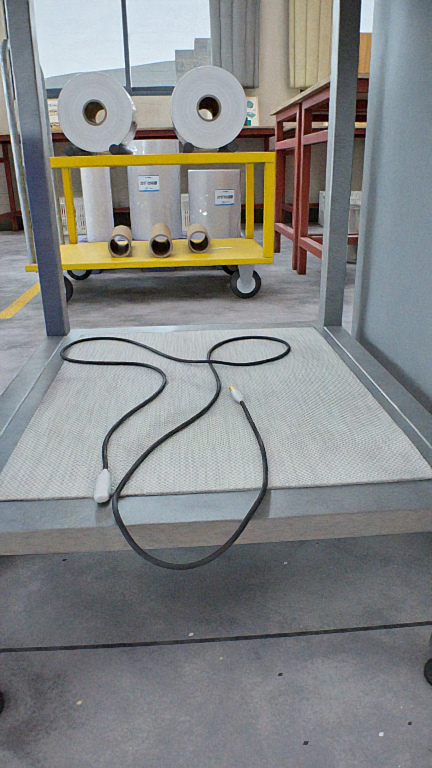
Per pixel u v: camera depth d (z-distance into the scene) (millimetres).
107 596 669
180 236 2893
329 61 4364
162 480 484
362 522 440
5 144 4499
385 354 836
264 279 2512
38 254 863
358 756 475
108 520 433
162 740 494
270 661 575
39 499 461
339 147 829
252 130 4049
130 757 478
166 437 553
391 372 814
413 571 700
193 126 1924
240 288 2126
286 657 580
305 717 513
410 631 608
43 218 841
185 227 4421
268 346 834
